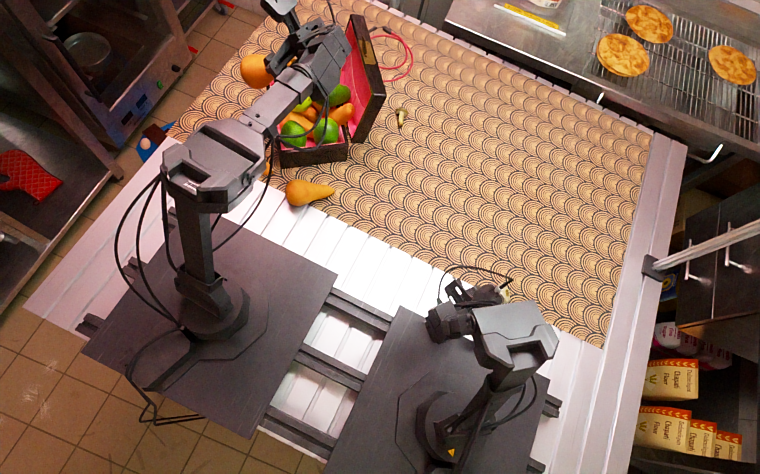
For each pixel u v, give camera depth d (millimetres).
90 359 1642
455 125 1188
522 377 516
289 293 901
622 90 1362
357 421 828
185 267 705
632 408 963
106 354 807
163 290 866
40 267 1739
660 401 1713
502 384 523
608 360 997
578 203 1150
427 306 982
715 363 1676
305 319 885
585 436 928
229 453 1593
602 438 929
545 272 1058
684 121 1354
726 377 1793
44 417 1550
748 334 1323
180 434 1592
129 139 2008
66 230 1712
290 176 1054
